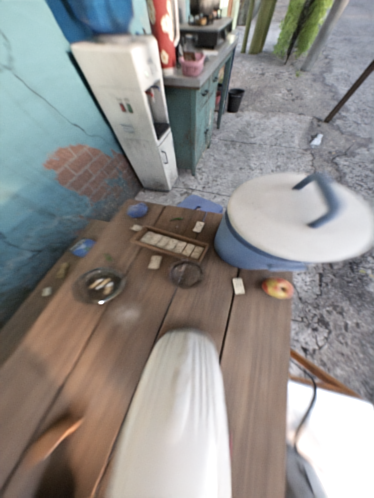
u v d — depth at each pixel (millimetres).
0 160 518
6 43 451
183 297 308
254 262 227
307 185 188
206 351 164
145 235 355
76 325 286
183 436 97
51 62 558
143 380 134
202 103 1012
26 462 195
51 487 197
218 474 89
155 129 913
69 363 259
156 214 411
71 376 250
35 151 599
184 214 410
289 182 191
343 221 162
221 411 116
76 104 681
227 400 235
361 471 284
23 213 629
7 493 195
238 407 231
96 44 565
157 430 99
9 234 608
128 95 679
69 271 633
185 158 1334
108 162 963
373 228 165
